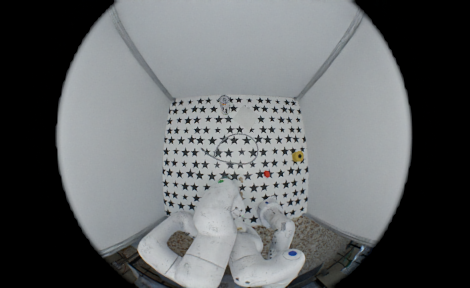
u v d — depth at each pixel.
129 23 0.112
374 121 0.150
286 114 0.669
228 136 0.621
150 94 0.453
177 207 0.522
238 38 0.315
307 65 0.399
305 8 0.134
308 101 0.577
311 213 0.461
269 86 0.602
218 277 0.073
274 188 0.561
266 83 0.578
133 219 0.244
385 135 0.098
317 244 1.038
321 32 0.202
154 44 0.269
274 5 0.163
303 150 0.614
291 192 0.553
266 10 0.189
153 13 0.134
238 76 0.531
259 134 0.634
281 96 0.694
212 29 0.270
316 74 0.433
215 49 0.363
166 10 0.147
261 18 0.224
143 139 0.422
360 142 0.225
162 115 0.591
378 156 0.128
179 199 0.535
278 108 0.678
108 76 0.165
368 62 0.105
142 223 0.288
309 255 0.966
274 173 0.582
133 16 0.095
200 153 0.604
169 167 0.579
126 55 0.216
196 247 0.122
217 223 0.161
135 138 0.365
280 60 0.406
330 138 0.408
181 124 0.643
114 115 0.237
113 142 0.236
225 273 0.936
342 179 0.301
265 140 0.626
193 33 0.275
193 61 0.413
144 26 0.168
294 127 0.649
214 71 0.490
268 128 0.644
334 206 0.304
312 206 0.472
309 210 0.488
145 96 0.415
